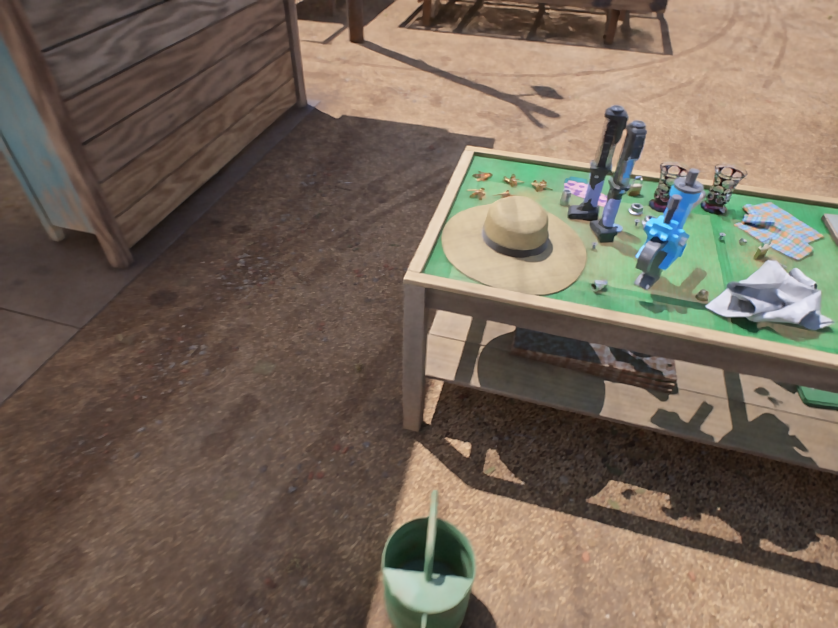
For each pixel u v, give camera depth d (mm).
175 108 2651
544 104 3982
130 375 2053
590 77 4392
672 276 1462
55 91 1983
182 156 2773
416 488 1727
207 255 2596
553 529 1635
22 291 2390
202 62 2775
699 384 1736
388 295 2407
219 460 1792
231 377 2052
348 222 2825
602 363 1722
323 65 4520
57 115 2011
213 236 2718
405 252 2641
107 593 1488
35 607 1461
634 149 1364
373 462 1793
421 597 1238
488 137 3573
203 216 2848
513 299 1358
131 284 2440
